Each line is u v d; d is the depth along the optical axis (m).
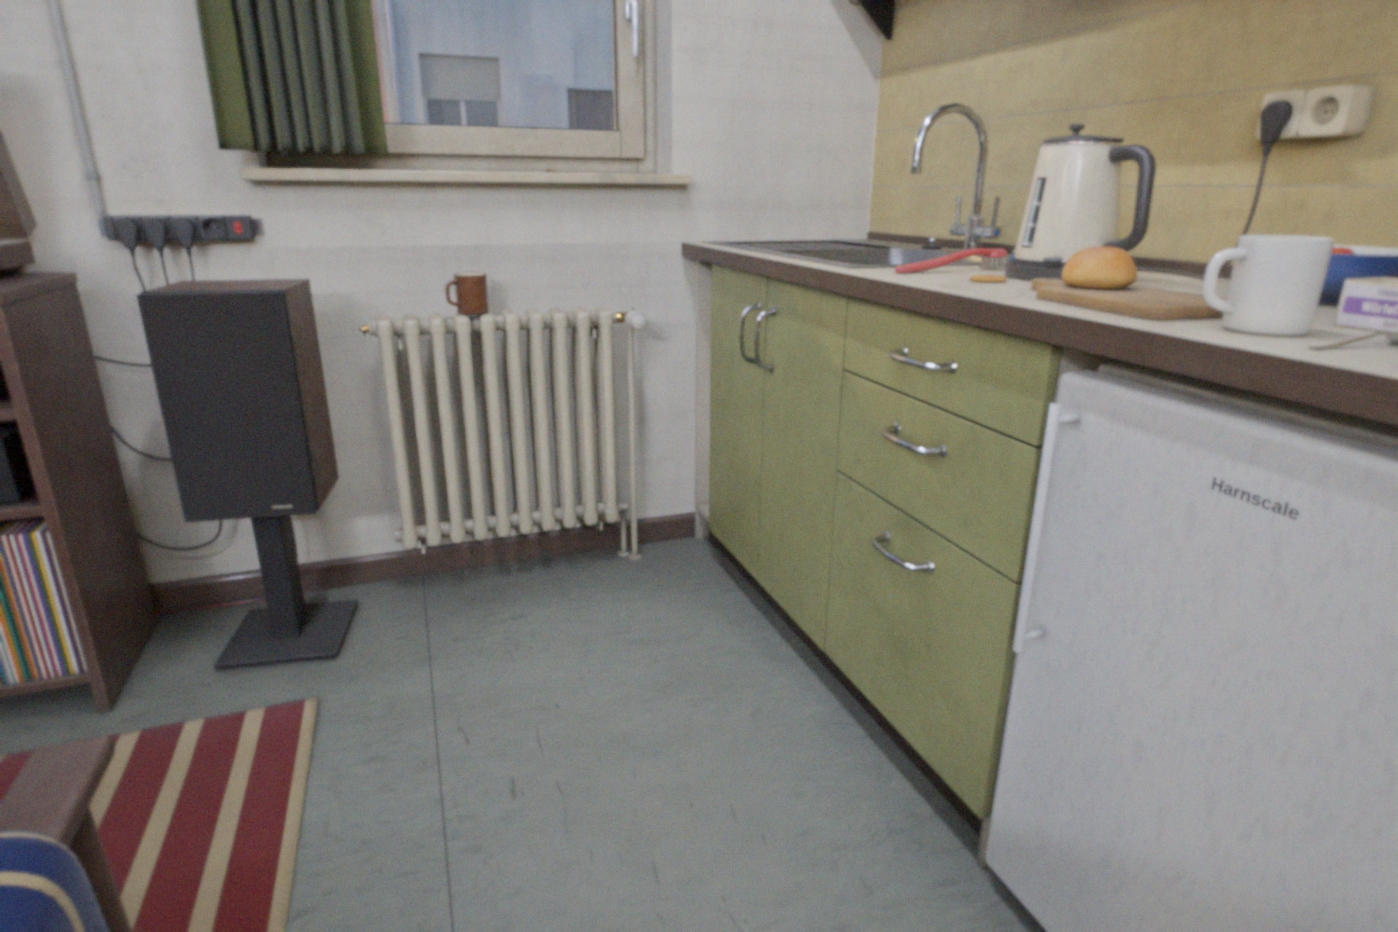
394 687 1.750
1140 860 0.961
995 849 1.221
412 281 2.024
